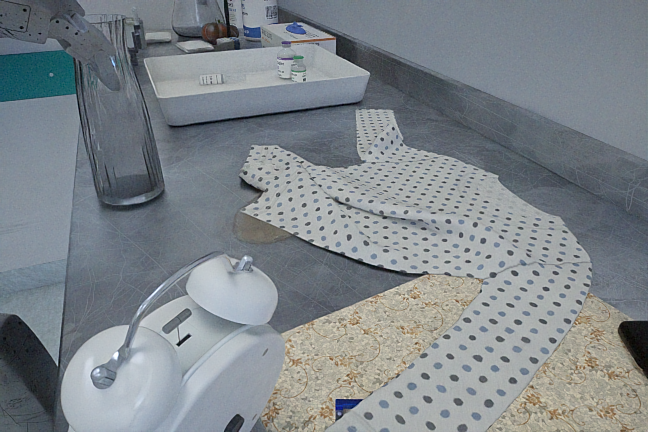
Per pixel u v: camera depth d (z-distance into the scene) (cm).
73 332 39.2
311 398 33.3
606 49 56.2
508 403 32.8
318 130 78.5
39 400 72.0
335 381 34.6
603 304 41.6
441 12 83.3
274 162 65.9
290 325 39.9
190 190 60.5
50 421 74.7
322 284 44.5
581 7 58.1
